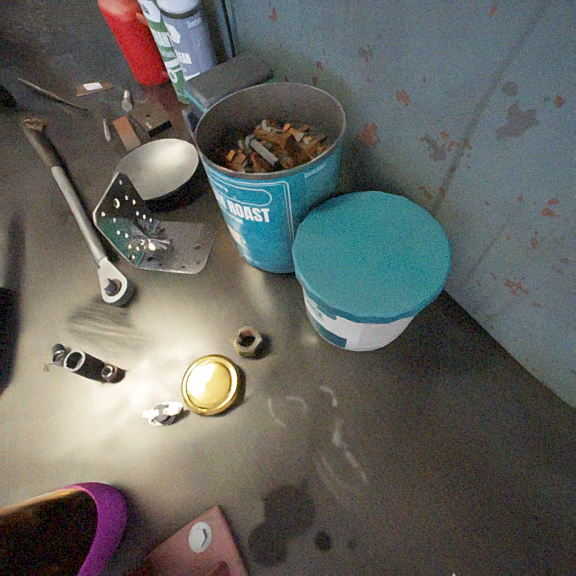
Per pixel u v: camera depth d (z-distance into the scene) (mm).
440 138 276
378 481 298
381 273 268
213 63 537
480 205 277
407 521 281
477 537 274
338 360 357
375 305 254
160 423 340
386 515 284
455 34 231
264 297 406
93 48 775
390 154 343
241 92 346
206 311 404
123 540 296
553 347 289
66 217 515
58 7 838
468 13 223
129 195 415
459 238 320
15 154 605
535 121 214
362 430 321
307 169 281
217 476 313
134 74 687
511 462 295
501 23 213
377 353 357
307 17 347
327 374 351
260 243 365
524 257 265
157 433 338
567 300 255
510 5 209
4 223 519
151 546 291
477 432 309
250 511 296
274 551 279
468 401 323
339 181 344
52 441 345
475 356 344
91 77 723
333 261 278
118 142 603
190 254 446
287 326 383
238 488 306
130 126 614
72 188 525
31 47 766
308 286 270
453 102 250
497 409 317
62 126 643
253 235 355
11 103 657
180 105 644
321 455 313
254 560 278
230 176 286
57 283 450
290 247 369
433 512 282
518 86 214
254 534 286
